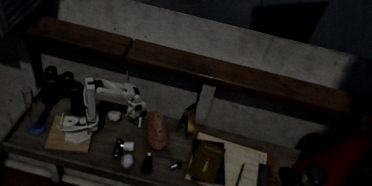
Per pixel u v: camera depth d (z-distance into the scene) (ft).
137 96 3.494
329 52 3.903
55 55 4.144
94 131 3.847
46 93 3.877
